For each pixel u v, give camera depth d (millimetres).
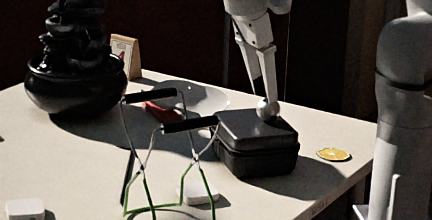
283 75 4293
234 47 3913
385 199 1561
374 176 1574
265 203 1671
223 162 1797
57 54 1976
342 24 4093
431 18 1501
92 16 1974
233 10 1646
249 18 1652
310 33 4188
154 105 2067
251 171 1748
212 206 1502
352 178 1795
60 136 1913
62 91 1928
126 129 1507
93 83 1942
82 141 1894
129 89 2183
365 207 1648
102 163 1801
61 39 1947
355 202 2021
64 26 1932
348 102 4178
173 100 2070
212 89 2092
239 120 1803
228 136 1757
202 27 3697
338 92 4189
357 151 1899
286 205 1667
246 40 1703
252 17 1652
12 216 1558
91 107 1951
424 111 1499
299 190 1724
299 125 2017
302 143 1927
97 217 1597
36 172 1751
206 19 3707
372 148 1916
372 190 1585
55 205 1631
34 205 1593
